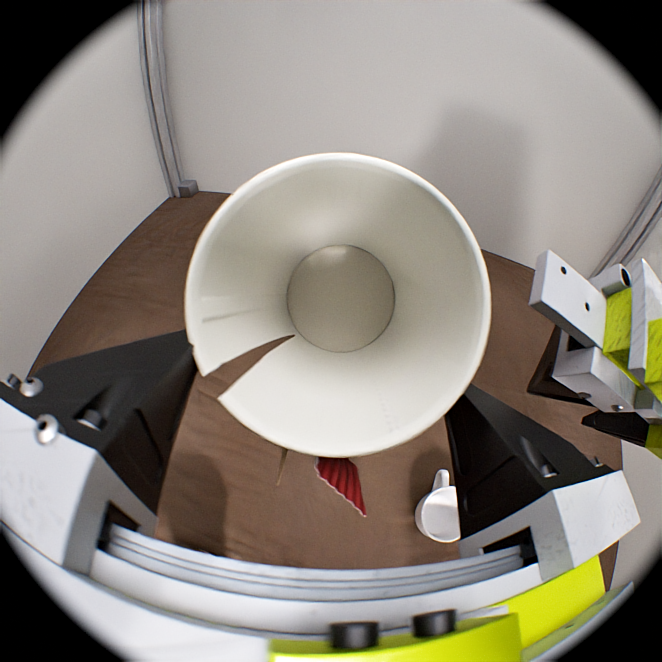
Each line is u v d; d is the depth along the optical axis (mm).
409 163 493
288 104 441
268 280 133
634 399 71
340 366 149
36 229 293
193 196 643
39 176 253
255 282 119
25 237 273
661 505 188
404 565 267
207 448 329
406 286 141
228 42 329
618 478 50
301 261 162
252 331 116
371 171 73
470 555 63
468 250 75
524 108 324
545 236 510
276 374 115
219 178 617
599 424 134
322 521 295
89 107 280
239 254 96
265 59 362
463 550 66
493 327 474
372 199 92
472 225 559
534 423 79
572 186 396
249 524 284
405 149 471
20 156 190
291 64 369
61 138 260
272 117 469
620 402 74
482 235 570
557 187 414
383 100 401
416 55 314
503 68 280
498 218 523
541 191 437
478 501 70
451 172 481
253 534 277
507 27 211
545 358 118
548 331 482
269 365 116
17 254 265
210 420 350
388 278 162
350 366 148
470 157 442
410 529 293
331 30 302
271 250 118
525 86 290
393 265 146
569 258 523
